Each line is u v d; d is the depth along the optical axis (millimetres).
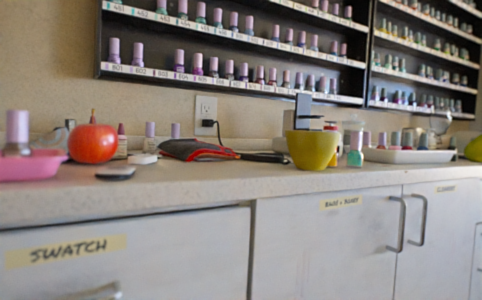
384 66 1201
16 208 282
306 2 1019
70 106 688
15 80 632
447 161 817
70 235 333
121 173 352
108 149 457
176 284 403
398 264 673
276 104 992
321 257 541
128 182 344
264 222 468
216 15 808
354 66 1069
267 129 981
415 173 635
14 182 314
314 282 536
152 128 699
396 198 623
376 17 1214
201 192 380
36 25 644
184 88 819
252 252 465
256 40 846
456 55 1497
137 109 765
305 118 808
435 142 1218
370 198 602
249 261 472
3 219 278
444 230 772
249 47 887
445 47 1438
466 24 1601
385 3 1134
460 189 801
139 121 769
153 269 385
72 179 345
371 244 615
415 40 1305
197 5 777
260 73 903
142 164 498
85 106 703
